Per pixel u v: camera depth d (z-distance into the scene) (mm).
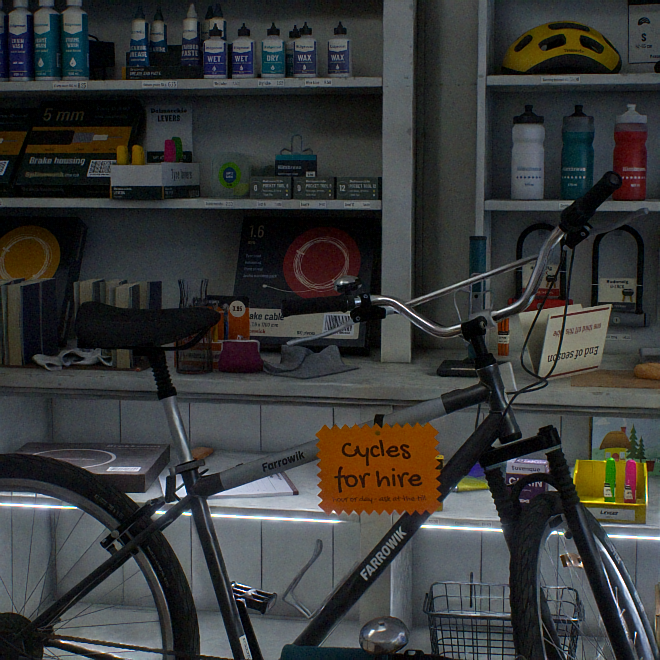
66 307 3249
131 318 2354
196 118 3291
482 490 2955
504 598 3021
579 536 2271
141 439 3421
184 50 3068
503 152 3156
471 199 3184
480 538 3280
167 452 3209
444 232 3206
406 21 2894
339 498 2343
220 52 2993
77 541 3489
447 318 3230
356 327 3076
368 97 3202
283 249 3184
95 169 3168
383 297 2470
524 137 2902
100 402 3430
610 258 3138
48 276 3264
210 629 3304
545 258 2335
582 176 2921
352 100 3211
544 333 2762
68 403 3447
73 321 3417
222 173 3099
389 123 2928
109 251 3376
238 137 3276
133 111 3252
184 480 2401
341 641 3221
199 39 3070
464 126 3167
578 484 2887
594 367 2830
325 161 3241
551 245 2332
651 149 3090
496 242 3185
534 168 2909
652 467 3099
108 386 2793
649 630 2603
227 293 3329
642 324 3096
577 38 2884
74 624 3340
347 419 3309
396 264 2963
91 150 3203
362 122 3212
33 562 3390
